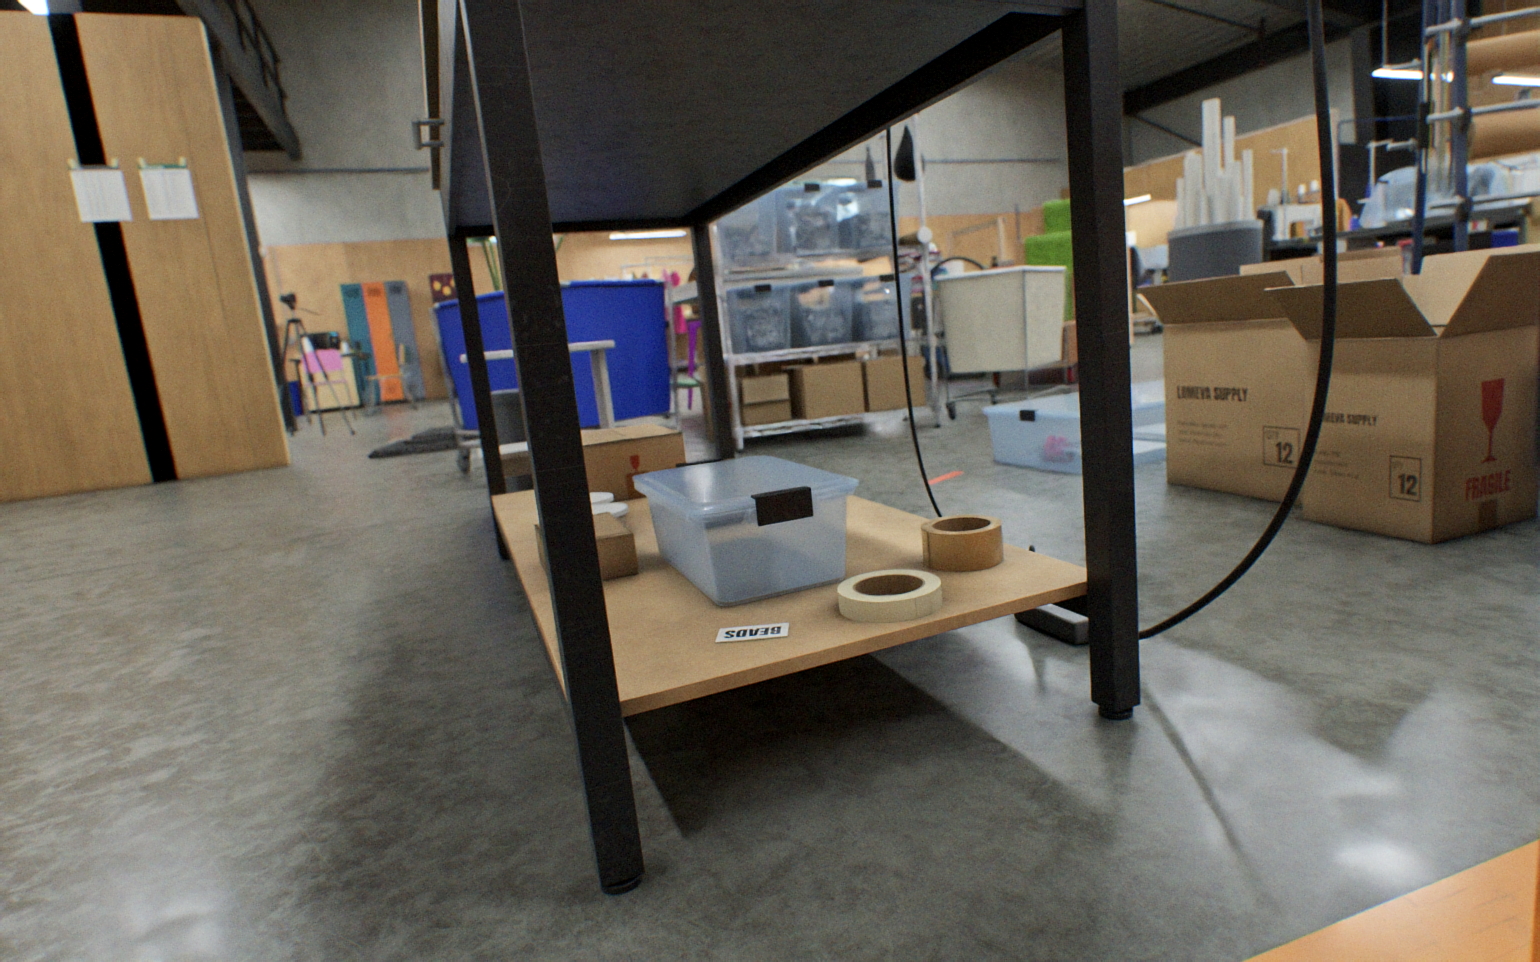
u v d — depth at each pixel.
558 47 0.856
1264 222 5.550
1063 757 0.894
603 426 2.472
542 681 1.249
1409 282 2.082
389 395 12.445
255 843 0.878
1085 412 0.921
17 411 4.353
